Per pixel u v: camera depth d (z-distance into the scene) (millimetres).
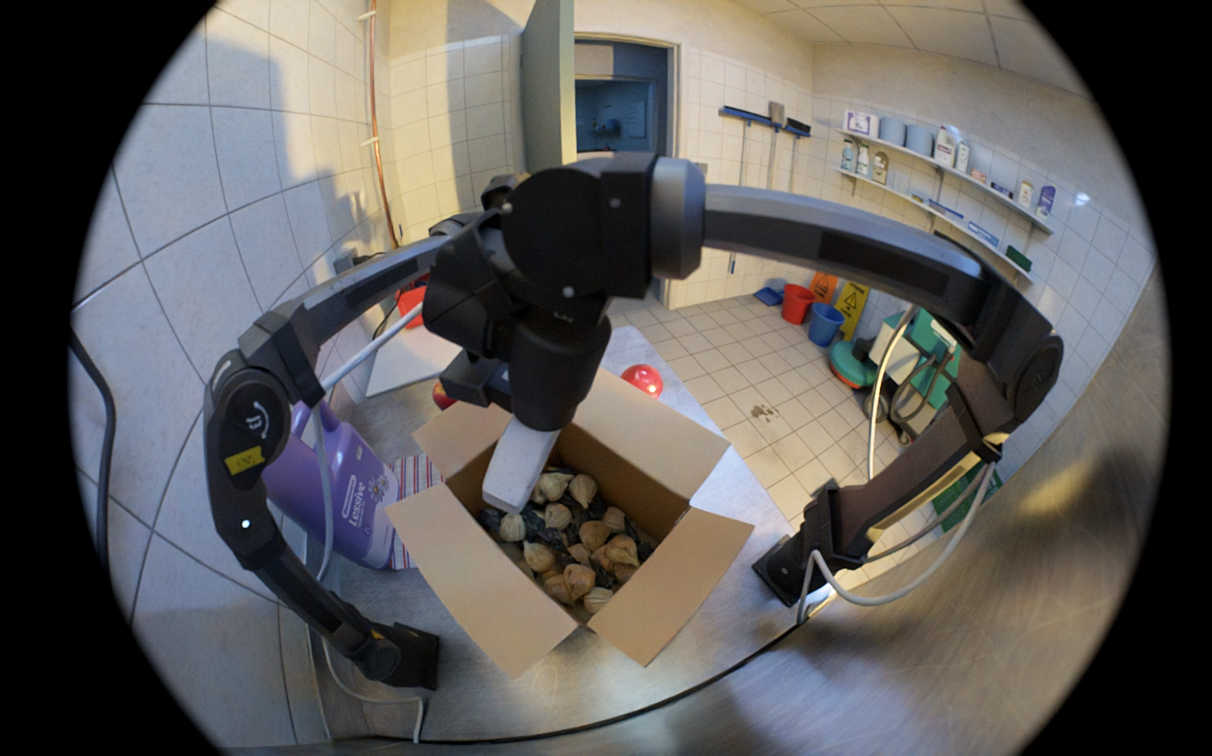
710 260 2355
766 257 114
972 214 854
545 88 720
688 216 105
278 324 100
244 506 74
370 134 698
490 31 784
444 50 766
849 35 757
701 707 176
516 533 355
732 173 1905
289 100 182
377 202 882
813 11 663
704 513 274
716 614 327
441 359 732
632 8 881
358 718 118
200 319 123
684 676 262
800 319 2355
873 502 216
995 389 100
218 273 151
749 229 105
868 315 2044
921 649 59
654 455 321
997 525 78
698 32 1071
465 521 263
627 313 2466
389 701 150
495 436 343
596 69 1990
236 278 195
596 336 176
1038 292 536
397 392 631
